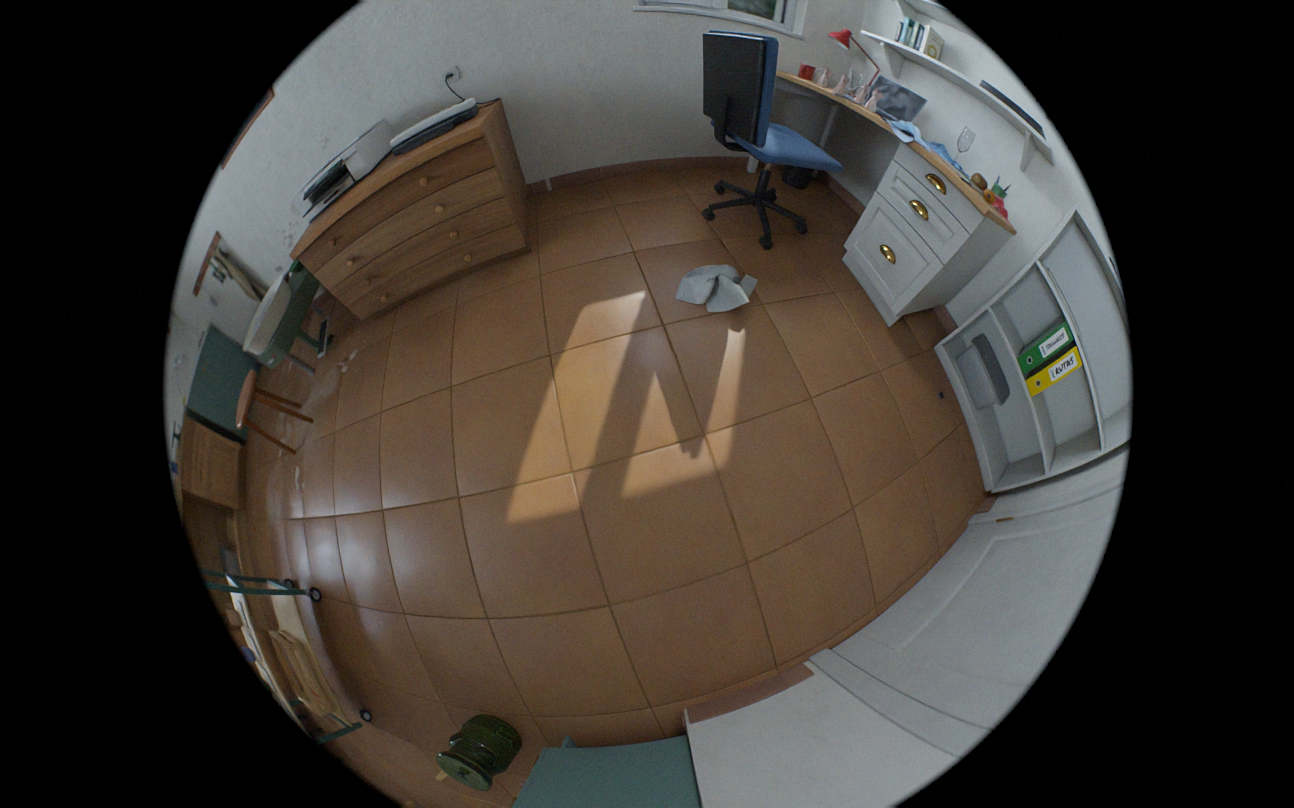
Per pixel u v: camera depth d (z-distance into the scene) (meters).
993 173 0.339
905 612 0.489
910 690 0.196
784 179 1.405
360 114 0.404
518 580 0.665
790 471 0.786
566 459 0.805
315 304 1.098
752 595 0.651
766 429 0.836
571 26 0.505
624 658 0.581
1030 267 0.306
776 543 0.707
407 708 0.356
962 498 0.691
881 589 0.610
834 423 0.839
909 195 0.597
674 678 0.552
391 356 0.949
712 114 0.786
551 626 0.615
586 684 0.538
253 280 0.517
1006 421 0.668
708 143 1.286
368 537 0.660
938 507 0.694
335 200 0.513
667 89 0.931
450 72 0.504
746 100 0.575
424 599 0.604
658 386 0.890
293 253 0.427
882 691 0.249
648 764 0.299
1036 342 0.378
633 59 0.742
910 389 0.884
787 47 0.645
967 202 0.379
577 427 0.841
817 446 0.812
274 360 0.621
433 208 0.706
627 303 1.012
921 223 0.606
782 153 0.731
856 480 0.764
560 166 1.229
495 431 0.834
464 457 0.799
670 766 0.283
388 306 1.021
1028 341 0.481
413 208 0.662
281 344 0.614
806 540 0.704
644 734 0.454
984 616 0.206
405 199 0.614
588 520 0.740
